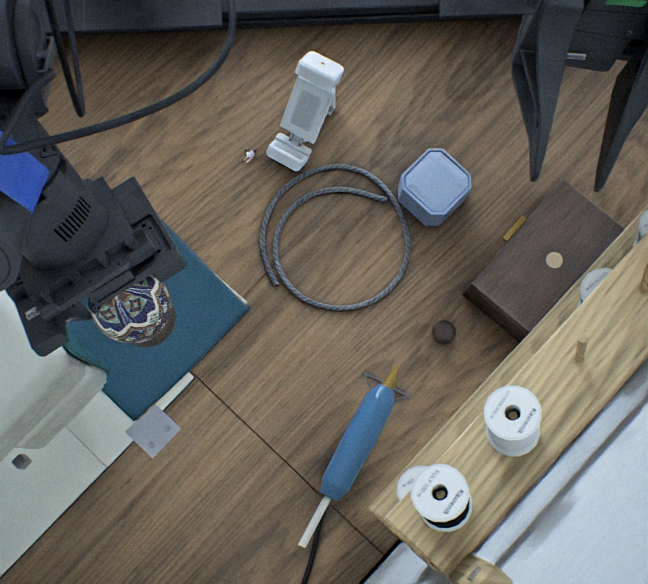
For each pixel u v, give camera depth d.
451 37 1.074
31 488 0.993
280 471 0.997
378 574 0.946
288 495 0.993
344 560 0.983
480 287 0.968
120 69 1.066
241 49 1.070
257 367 1.014
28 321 0.643
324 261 1.033
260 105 1.060
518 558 0.527
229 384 1.011
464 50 1.071
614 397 0.655
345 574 0.981
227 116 1.058
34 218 0.596
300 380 1.012
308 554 0.984
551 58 0.581
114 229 0.632
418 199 0.998
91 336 1.017
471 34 1.074
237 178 1.047
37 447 0.897
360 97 1.062
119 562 0.982
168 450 1.000
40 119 1.056
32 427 0.835
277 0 1.036
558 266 0.972
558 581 0.433
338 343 1.019
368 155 1.052
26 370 0.777
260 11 1.035
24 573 0.980
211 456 0.999
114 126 0.545
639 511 0.415
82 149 1.051
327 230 1.038
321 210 1.041
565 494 0.553
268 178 1.047
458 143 1.054
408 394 1.010
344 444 0.901
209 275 1.028
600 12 0.572
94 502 0.991
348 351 1.017
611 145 0.608
